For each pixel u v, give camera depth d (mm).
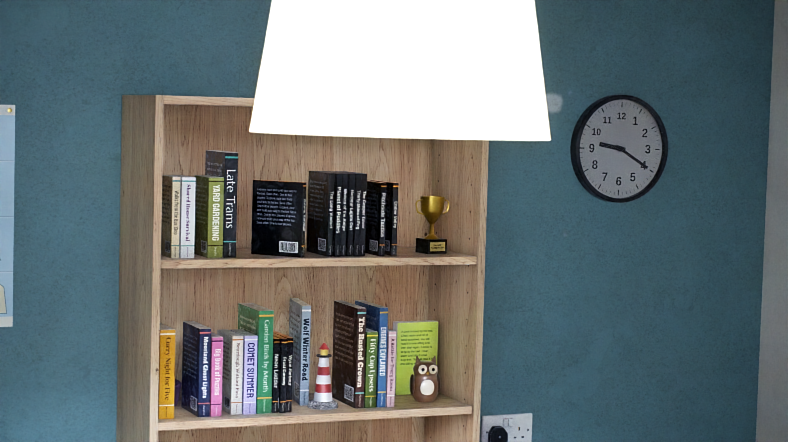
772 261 4454
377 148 3961
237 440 3869
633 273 4322
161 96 3454
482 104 1690
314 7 1706
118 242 3746
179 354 3795
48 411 3708
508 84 1715
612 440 4333
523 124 1728
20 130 3636
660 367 4378
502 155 4136
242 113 3814
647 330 4353
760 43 4434
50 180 3672
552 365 4241
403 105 1665
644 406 4367
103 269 3736
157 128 3455
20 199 3648
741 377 4489
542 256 4205
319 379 3736
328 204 3678
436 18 1677
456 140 3897
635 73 4279
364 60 1674
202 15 3788
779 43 4424
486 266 4141
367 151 3951
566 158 4213
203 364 3580
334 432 3970
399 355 3930
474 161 3809
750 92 4433
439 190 3985
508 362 4187
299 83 1708
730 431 4488
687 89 4349
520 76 1732
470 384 3830
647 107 4259
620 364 4326
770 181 4462
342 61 1681
